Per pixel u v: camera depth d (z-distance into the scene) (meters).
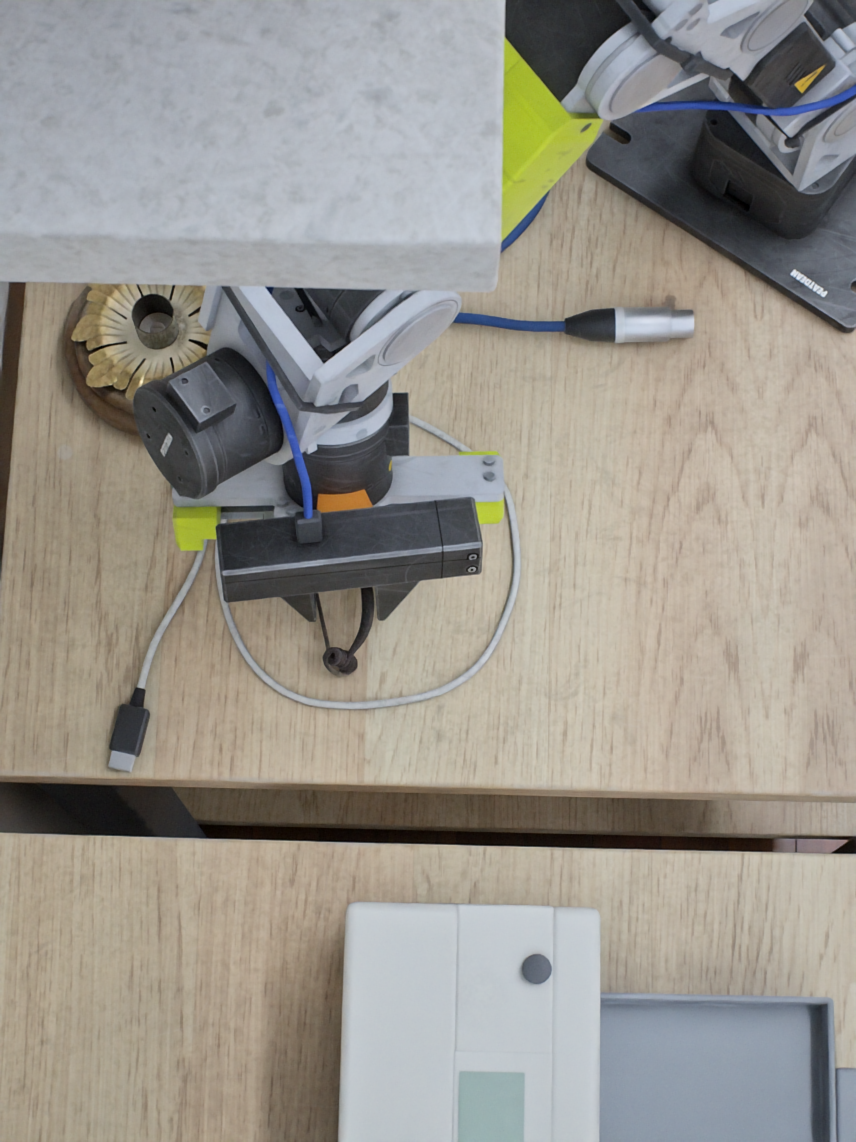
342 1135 0.930
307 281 0.513
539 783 1.061
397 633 1.082
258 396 0.911
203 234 0.490
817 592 1.089
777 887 1.047
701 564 1.092
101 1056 1.023
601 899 1.045
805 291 1.124
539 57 0.805
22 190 0.492
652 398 1.117
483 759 1.064
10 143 0.496
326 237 0.490
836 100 0.970
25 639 1.080
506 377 1.120
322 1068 1.022
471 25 0.505
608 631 1.083
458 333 1.126
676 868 1.050
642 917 1.043
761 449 1.110
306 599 1.055
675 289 1.134
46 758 1.063
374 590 1.088
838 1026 1.029
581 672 1.077
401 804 1.581
